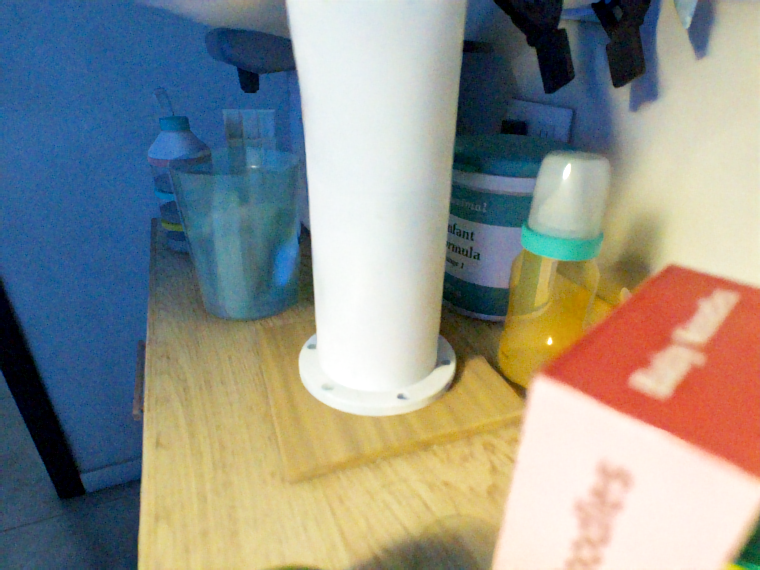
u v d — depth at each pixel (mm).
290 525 270
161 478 295
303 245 645
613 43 409
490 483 300
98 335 1115
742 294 176
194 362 404
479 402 352
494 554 257
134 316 1130
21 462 1364
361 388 344
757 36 361
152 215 1048
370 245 291
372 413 334
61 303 1051
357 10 228
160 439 325
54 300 1042
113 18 871
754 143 375
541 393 129
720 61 388
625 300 169
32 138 901
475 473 307
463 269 467
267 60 483
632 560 126
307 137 287
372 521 274
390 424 329
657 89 442
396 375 340
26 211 949
